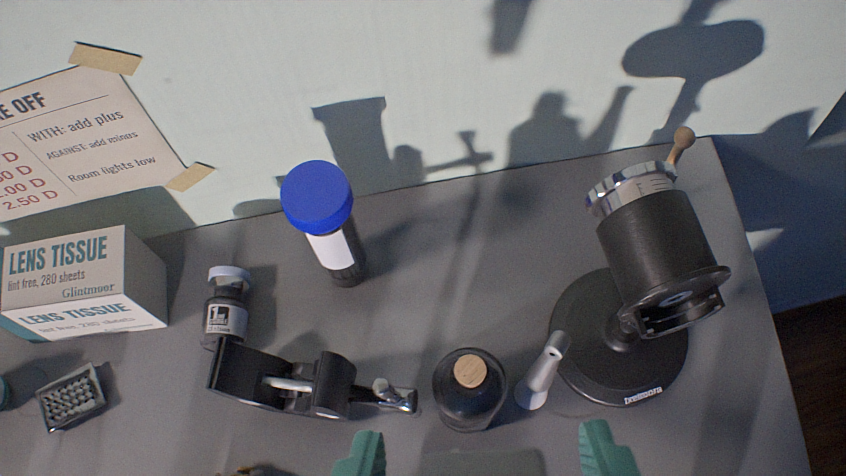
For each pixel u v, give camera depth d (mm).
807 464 402
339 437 425
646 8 343
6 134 332
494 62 369
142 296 418
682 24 360
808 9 356
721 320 440
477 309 451
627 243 320
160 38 300
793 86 440
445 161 462
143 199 432
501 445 419
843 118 552
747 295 445
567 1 330
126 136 363
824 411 1173
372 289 459
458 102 400
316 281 462
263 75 343
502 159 474
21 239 445
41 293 392
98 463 423
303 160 428
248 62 331
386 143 428
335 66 348
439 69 367
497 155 467
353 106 384
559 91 406
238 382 398
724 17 358
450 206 477
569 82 399
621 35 363
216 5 290
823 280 1041
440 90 385
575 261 459
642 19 352
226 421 431
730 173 563
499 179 483
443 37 342
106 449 426
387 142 427
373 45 338
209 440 427
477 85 387
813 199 664
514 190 479
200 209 460
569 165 484
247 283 447
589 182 479
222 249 473
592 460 242
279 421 430
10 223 421
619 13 344
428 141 435
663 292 306
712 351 433
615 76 400
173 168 404
